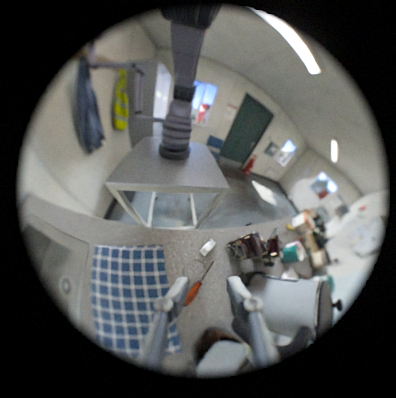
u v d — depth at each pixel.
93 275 0.069
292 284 0.074
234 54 0.400
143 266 0.145
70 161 0.234
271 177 3.217
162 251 0.191
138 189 0.297
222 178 0.456
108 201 0.774
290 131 1.684
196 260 0.203
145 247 0.180
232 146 2.226
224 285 0.166
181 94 0.238
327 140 0.764
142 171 0.317
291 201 2.829
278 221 0.417
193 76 0.140
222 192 0.433
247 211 1.649
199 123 1.589
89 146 0.342
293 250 0.208
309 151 1.994
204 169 0.461
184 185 0.339
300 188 2.469
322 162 1.538
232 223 1.356
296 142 1.947
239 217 1.484
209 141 1.915
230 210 1.534
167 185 0.316
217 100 1.279
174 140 0.369
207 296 0.138
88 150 0.366
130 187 0.277
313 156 1.860
